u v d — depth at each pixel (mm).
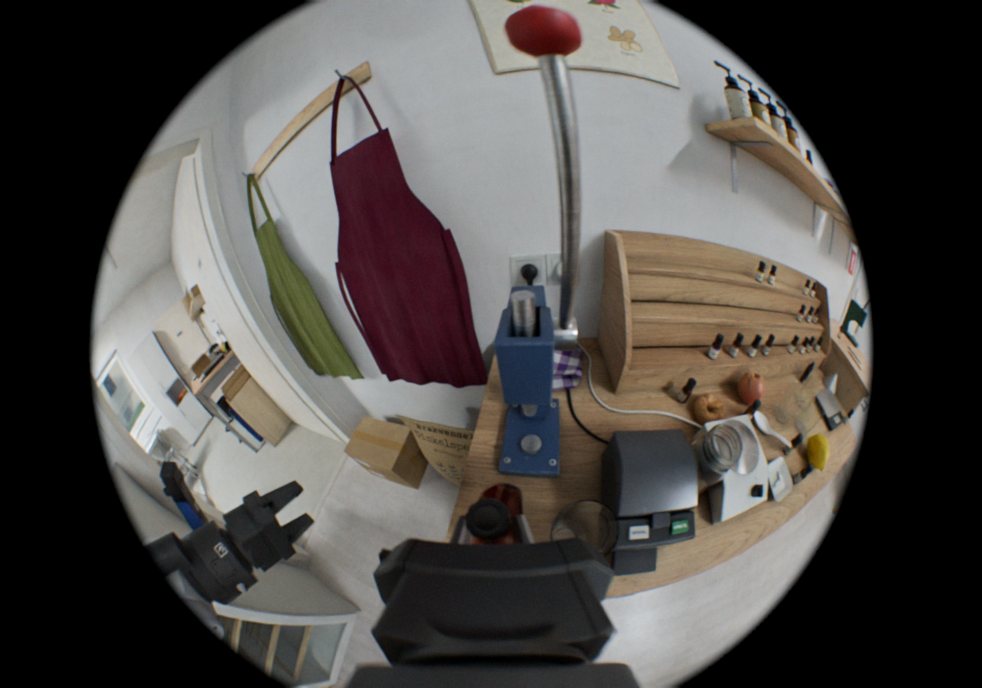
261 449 1301
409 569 61
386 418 1219
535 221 433
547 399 216
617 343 394
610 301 425
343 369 905
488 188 403
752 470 129
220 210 337
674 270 339
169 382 948
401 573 60
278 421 1415
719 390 318
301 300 683
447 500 959
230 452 1245
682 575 104
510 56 164
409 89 243
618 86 161
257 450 1275
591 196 364
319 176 402
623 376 373
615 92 176
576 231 120
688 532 119
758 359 255
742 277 280
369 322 670
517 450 346
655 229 360
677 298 375
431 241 465
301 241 555
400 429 1023
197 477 802
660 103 148
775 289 216
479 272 544
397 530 833
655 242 363
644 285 386
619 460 221
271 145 284
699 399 307
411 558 68
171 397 1004
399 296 585
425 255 484
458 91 248
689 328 344
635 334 394
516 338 185
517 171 366
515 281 529
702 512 165
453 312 581
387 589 57
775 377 242
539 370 193
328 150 347
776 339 241
